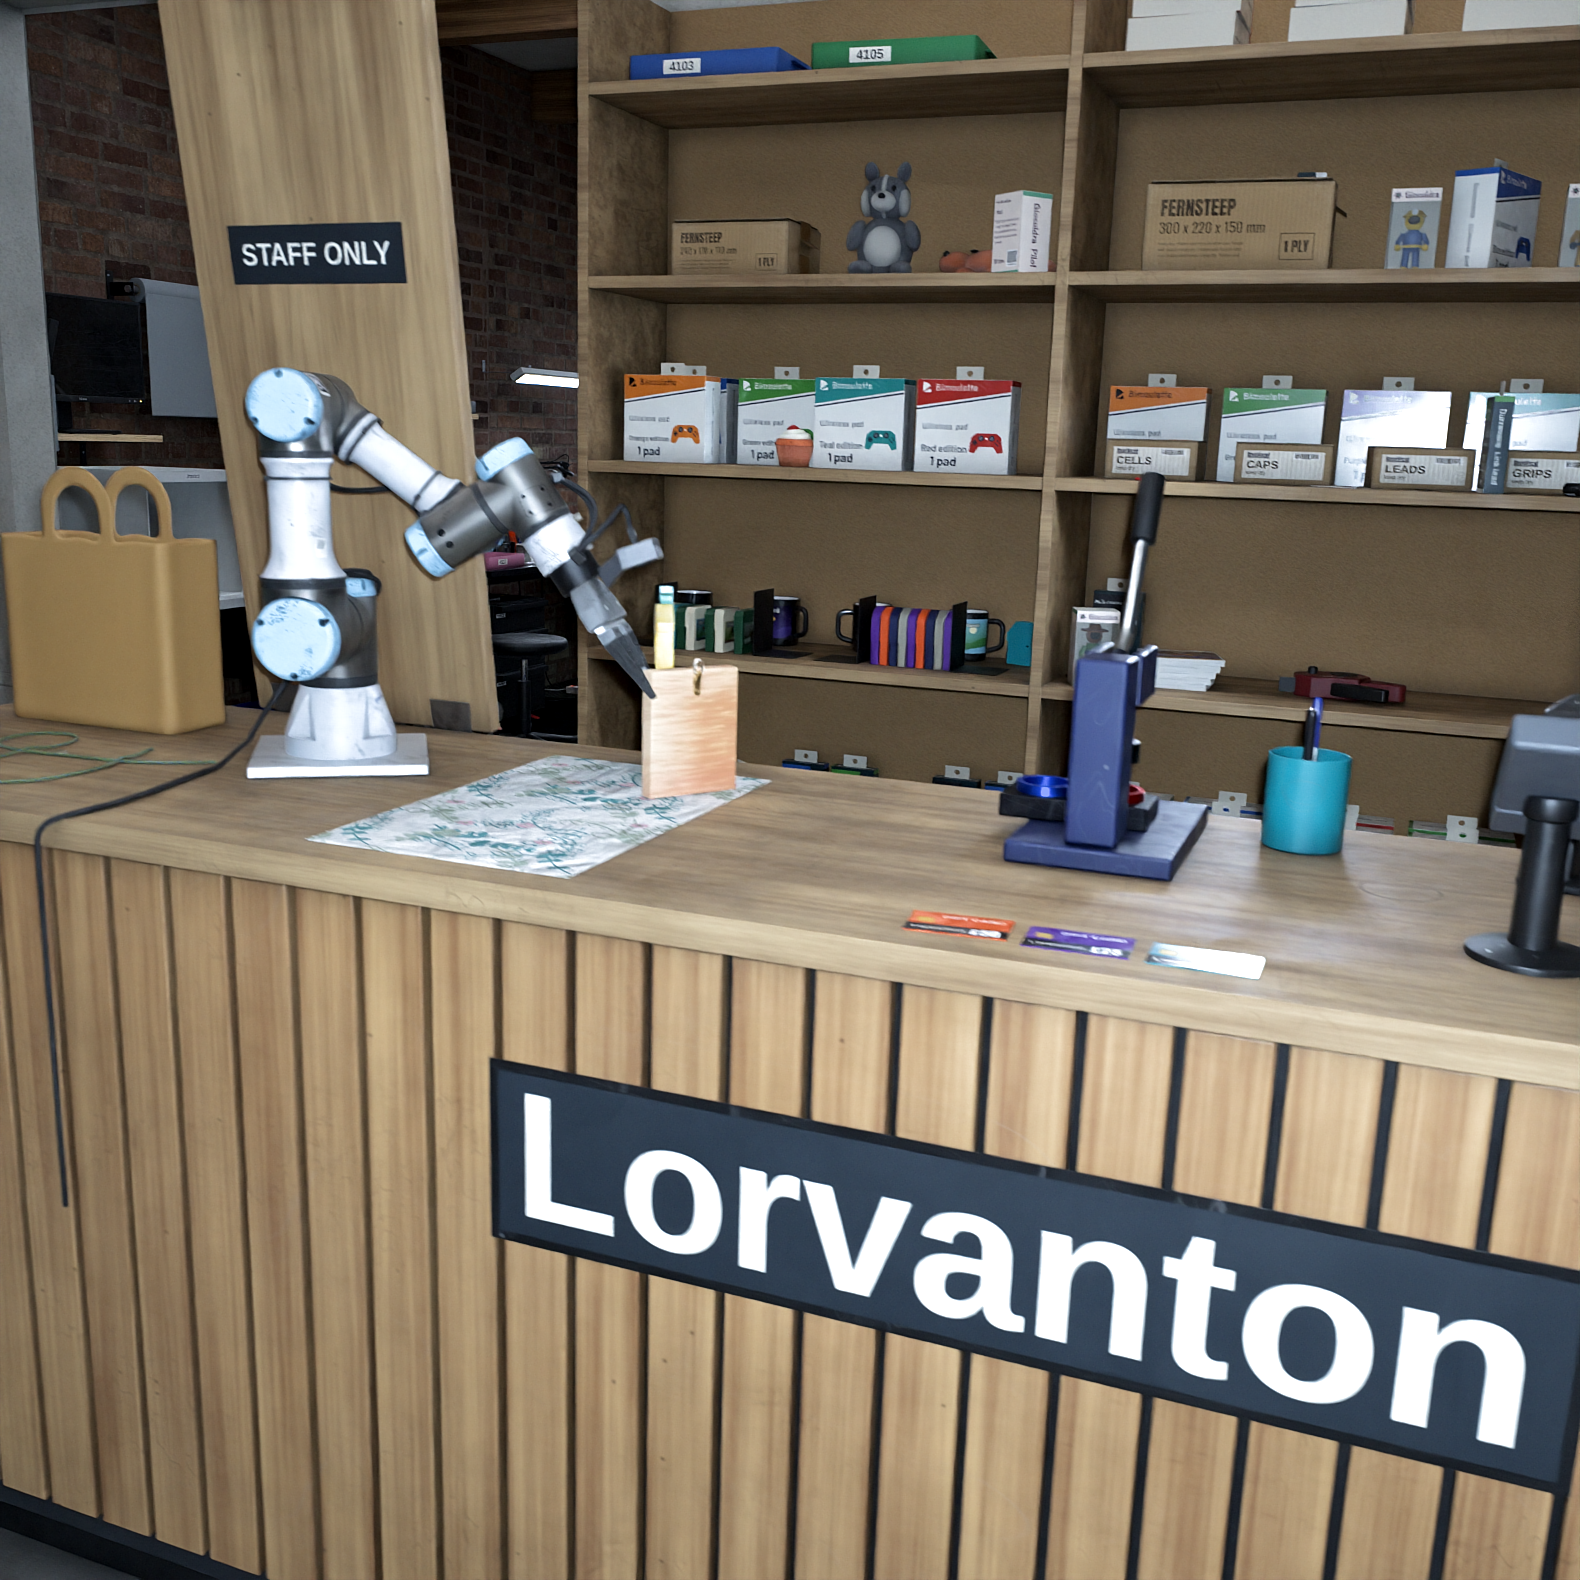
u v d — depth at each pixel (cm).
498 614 662.6
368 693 184.2
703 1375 142.4
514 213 758.6
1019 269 270.6
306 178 190.5
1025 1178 126.7
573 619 854.6
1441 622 285.2
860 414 291.8
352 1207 154.2
